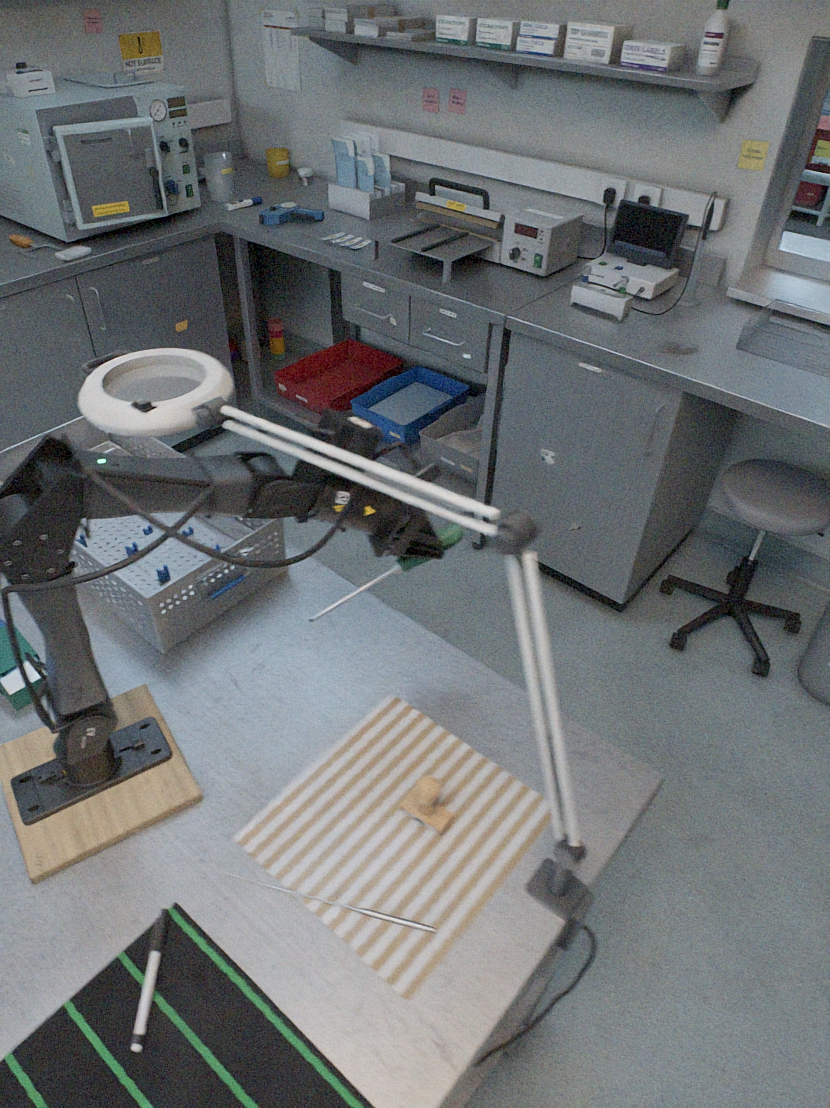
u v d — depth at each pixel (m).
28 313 2.366
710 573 2.690
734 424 2.564
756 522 2.060
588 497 2.284
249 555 1.168
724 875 1.829
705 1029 1.565
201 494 0.770
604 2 2.172
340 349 3.398
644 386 1.976
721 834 1.913
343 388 3.256
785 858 1.864
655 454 2.056
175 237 2.630
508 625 2.470
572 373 2.102
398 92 2.774
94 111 2.353
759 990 1.626
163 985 0.776
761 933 1.721
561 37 2.126
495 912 0.845
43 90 2.391
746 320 2.148
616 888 1.800
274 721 1.040
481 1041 0.745
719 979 1.643
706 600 2.582
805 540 2.600
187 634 1.151
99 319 2.566
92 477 0.671
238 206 2.845
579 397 2.127
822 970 1.658
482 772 0.984
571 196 2.541
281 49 3.021
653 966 1.663
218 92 3.248
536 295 2.247
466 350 2.312
